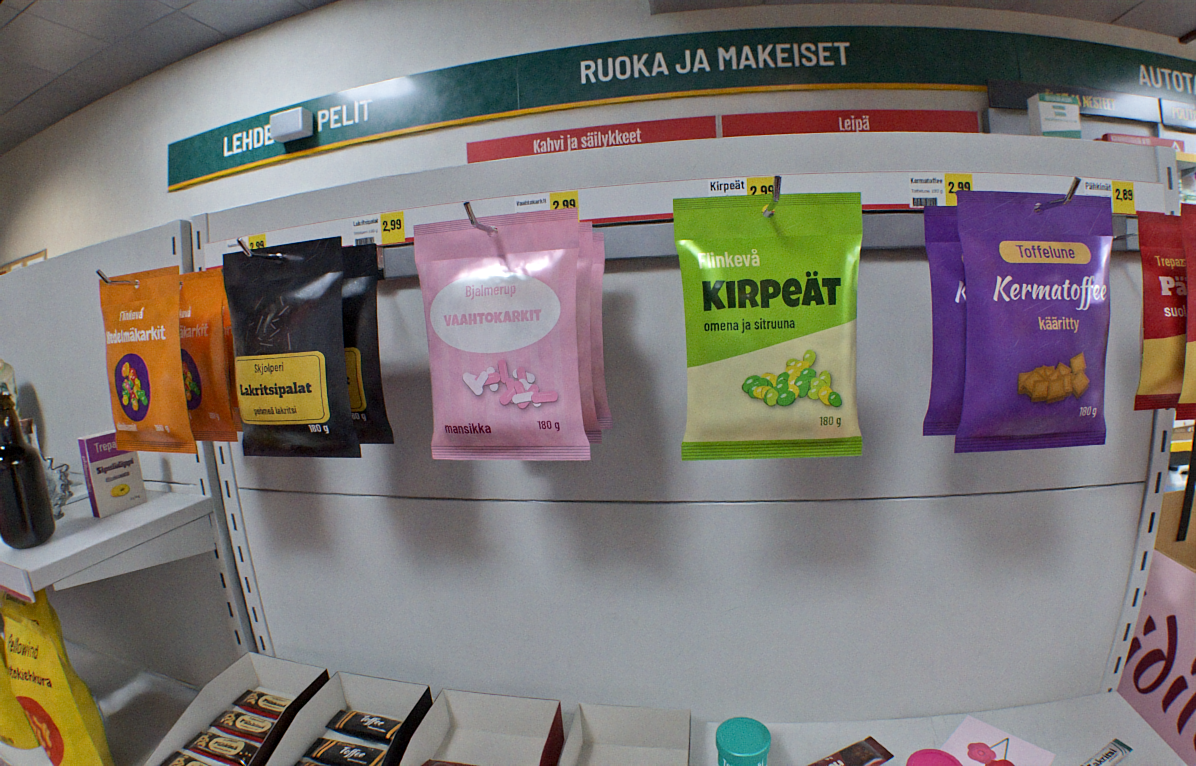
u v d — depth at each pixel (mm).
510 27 2308
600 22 2243
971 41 1970
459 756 554
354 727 566
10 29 1719
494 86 2343
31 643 487
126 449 481
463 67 2352
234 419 573
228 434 523
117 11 1962
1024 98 1917
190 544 644
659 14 2197
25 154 2972
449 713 600
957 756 483
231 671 611
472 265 390
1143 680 541
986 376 332
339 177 2547
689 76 2203
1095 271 312
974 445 352
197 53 2594
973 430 347
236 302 426
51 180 2937
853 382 358
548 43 2293
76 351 701
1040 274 318
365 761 517
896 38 2030
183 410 460
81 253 673
